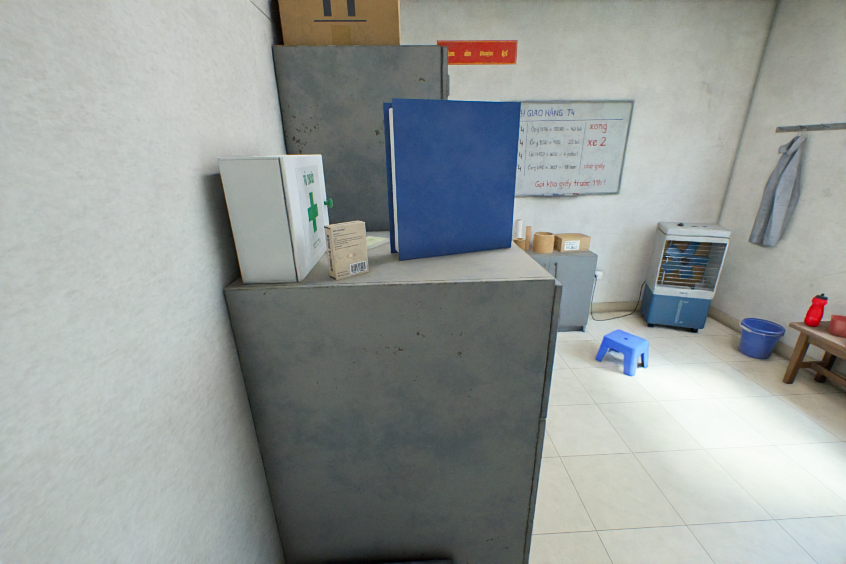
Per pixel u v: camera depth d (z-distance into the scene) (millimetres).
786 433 2055
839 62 2372
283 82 941
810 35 2536
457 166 764
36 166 327
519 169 3076
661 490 1727
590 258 2947
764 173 2894
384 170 1030
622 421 2165
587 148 3045
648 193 3217
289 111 965
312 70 935
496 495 851
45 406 328
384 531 874
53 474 333
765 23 2798
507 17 2699
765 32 2820
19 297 309
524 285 667
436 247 808
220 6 666
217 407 613
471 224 821
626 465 1866
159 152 489
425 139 722
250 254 646
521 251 845
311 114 971
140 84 458
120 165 422
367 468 802
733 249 3194
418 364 714
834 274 2438
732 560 1431
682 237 2922
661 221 3191
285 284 659
